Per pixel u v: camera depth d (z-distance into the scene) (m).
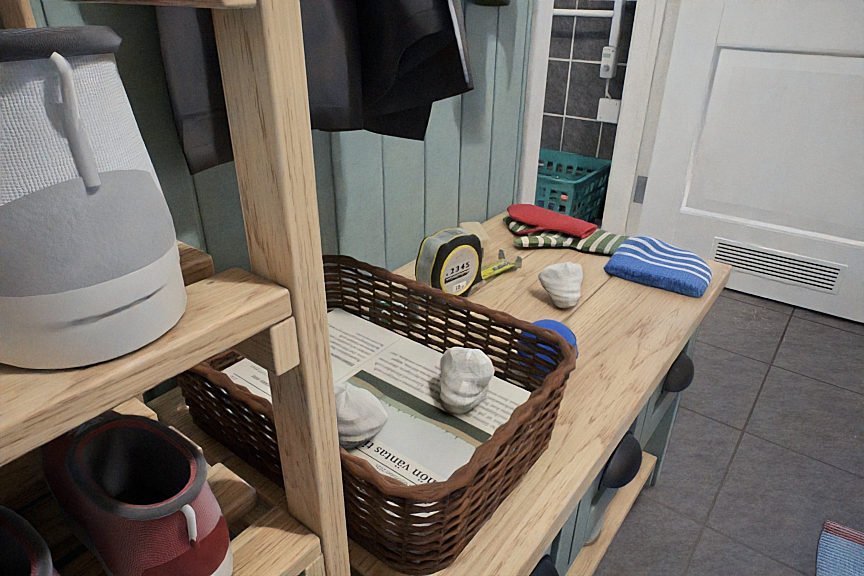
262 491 0.489
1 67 0.176
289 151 0.255
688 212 1.758
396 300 0.641
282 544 0.362
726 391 1.345
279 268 0.284
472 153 0.972
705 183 1.702
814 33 1.419
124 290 0.218
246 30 0.234
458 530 0.407
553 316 0.746
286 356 0.294
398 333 0.651
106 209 0.204
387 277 0.636
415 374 0.577
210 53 0.524
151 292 0.228
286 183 0.259
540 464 0.517
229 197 0.616
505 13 0.928
